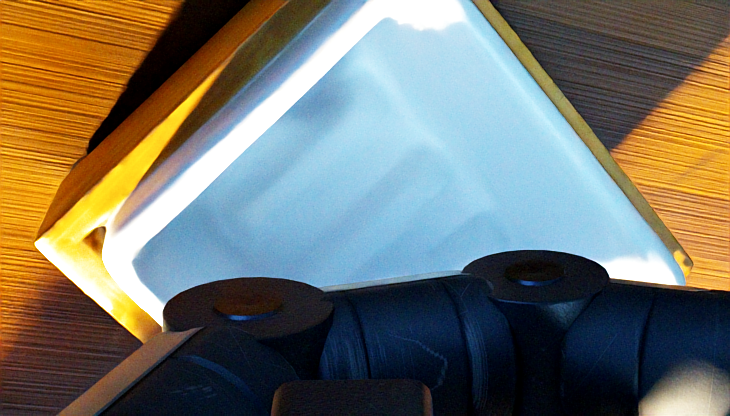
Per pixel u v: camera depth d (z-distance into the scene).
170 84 0.363
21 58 0.360
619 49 0.426
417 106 0.377
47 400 0.392
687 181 0.451
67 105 0.368
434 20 0.346
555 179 0.375
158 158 0.340
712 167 0.453
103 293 0.346
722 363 0.235
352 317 0.237
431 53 0.358
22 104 0.364
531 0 0.410
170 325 0.232
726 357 0.236
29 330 0.384
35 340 0.385
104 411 0.205
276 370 0.225
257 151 0.366
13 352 0.384
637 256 0.388
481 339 0.240
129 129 0.356
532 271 0.251
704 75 0.441
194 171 0.331
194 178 0.331
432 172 0.383
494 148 0.378
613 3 0.421
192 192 0.332
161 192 0.330
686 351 0.237
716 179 0.455
